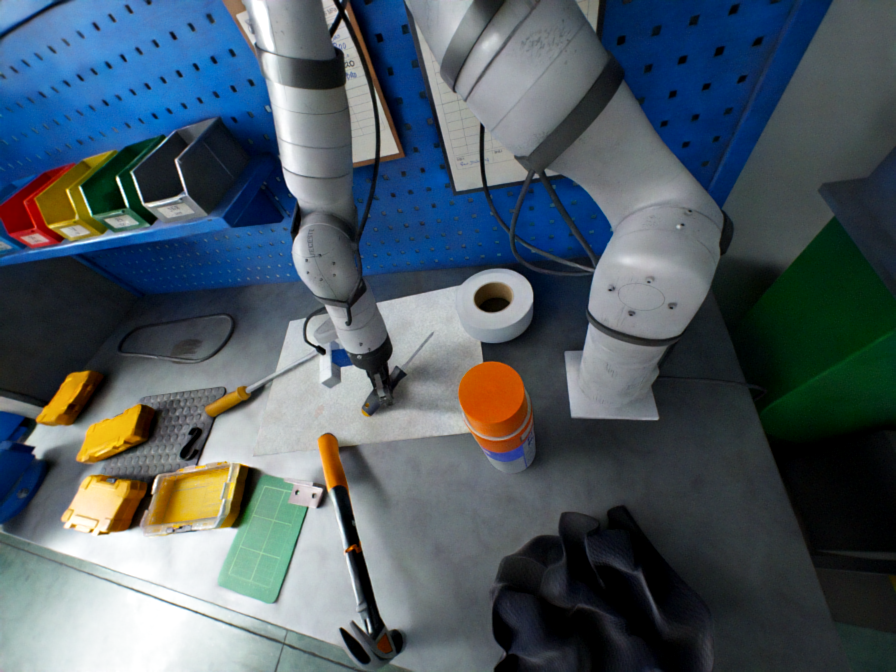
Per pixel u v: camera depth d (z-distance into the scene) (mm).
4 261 728
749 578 382
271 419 700
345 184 330
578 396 538
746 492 423
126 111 577
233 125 568
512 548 462
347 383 694
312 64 247
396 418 618
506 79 221
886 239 368
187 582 567
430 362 663
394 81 473
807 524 699
